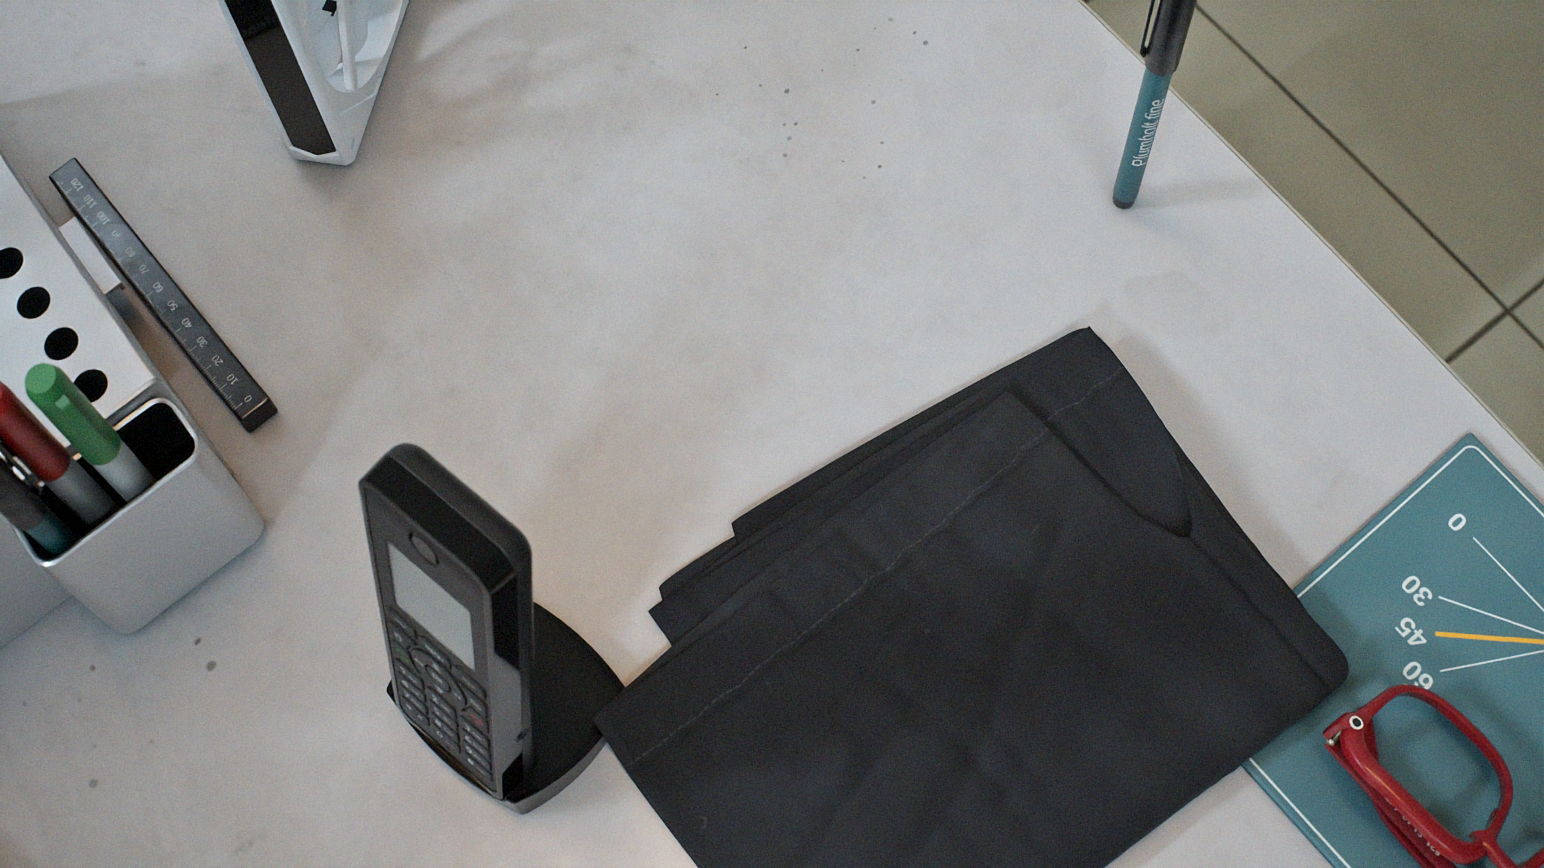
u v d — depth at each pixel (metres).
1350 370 0.632
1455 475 0.612
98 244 0.657
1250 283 0.646
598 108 0.678
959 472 0.608
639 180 0.665
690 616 0.593
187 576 0.587
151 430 0.557
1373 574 0.598
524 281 0.649
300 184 0.666
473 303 0.645
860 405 0.628
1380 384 0.630
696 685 0.582
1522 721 0.577
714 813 0.568
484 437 0.624
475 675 0.494
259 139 0.675
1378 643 0.588
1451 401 0.627
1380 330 0.638
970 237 0.654
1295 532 0.608
